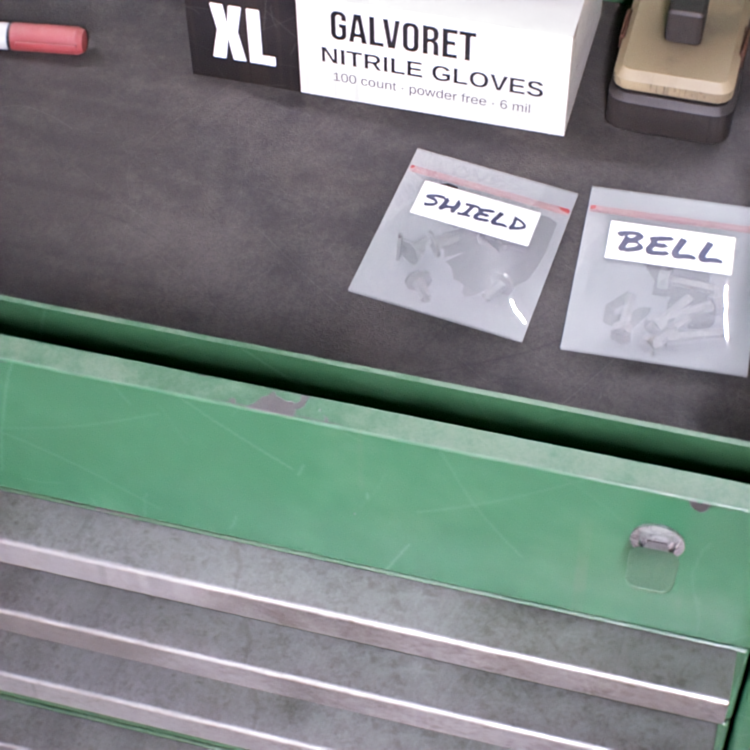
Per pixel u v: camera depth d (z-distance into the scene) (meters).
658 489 0.773
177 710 0.987
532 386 0.935
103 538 0.894
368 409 0.805
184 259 1.001
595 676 0.840
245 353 0.850
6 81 1.108
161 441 0.843
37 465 0.888
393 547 0.858
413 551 0.856
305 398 0.810
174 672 1.003
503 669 0.857
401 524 0.841
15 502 0.910
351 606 0.865
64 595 0.955
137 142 1.068
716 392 0.931
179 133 1.073
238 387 0.815
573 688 0.853
